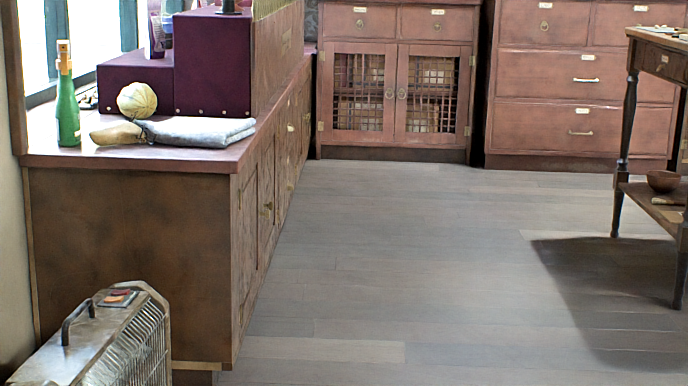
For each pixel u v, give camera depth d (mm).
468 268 2722
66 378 1323
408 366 2047
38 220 1777
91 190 1756
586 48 3862
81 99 2277
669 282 2654
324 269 2674
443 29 3949
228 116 2164
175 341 1844
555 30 3842
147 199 1758
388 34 3962
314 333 2212
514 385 1969
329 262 2738
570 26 3835
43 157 1727
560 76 3897
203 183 1746
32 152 1735
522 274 2683
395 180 3797
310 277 2603
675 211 2648
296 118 3296
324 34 3972
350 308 2379
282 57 2767
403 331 2241
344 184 3703
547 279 2646
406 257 2806
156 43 2263
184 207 1761
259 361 2049
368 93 4048
